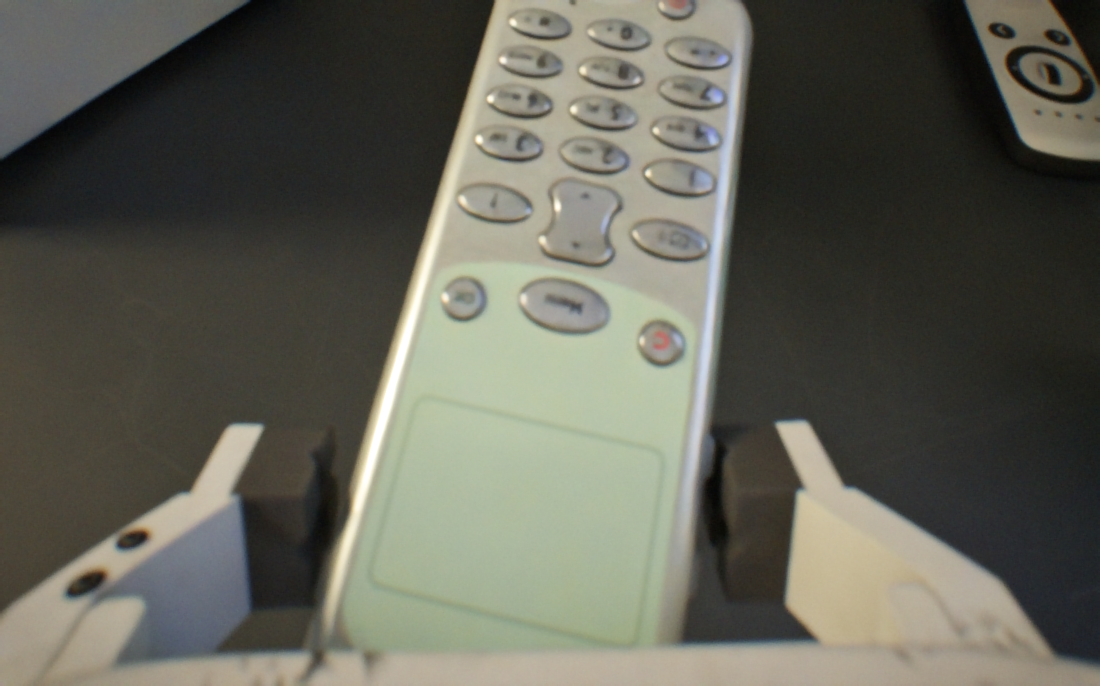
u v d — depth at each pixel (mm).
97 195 300
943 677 70
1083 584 219
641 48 142
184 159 315
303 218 297
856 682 69
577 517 107
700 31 144
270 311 268
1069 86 343
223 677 69
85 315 263
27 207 294
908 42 395
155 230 290
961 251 302
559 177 130
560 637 100
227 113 335
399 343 118
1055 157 322
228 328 263
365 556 105
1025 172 334
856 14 410
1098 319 281
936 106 361
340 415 244
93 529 215
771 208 312
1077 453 245
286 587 106
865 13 411
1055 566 222
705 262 124
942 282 291
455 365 116
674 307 120
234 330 262
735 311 278
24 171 306
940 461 241
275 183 309
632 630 101
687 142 132
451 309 119
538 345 118
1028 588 217
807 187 321
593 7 146
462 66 365
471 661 71
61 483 223
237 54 363
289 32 376
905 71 379
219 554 100
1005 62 354
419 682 69
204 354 255
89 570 89
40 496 221
